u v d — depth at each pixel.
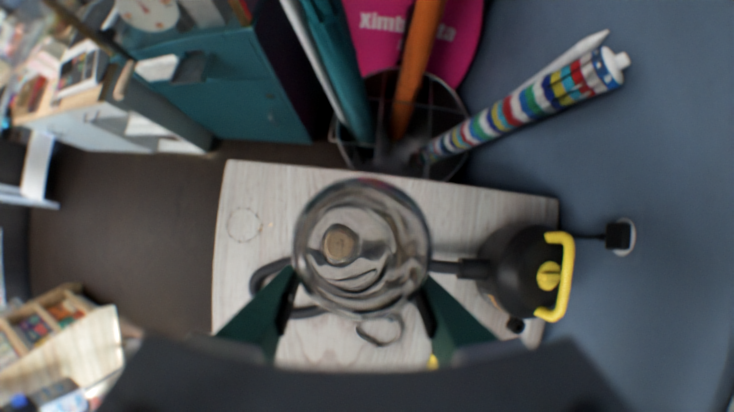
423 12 0.495
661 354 0.125
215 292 0.359
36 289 1.049
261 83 0.675
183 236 1.234
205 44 0.472
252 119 0.955
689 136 0.131
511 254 0.286
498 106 0.496
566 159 0.396
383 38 0.778
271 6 0.488
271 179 0.382
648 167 0.205
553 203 0.392
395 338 0.357
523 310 0.273
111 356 0.974
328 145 1.314
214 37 0.441
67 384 0.422
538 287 0.269
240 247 0.369
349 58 0.463
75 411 0.365
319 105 1.240
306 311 0.346
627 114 0.239
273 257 0.369
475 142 0.641
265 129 1.064
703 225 0.111
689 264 0.124
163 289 1.189
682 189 0.146
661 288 0.159
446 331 0.062
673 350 0.110
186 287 1.200
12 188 0.824
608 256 0.270
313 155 1.306
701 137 0.112
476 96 0.878
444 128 0.990
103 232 1.203
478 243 0.381
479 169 0.824
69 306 0.878
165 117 0.815
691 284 0.114
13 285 0.768
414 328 0.363
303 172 0.385
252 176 0.382
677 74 0.132
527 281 0.269
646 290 0.184
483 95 0.813
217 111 0.877
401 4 0.637
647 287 0.183
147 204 1.244
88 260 1.167
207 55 0.517
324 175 0.385
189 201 1.257
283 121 0.963
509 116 0.467
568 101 0.328
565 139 0.399
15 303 0.497
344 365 0.353
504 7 0.607
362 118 0.727
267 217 0.376
